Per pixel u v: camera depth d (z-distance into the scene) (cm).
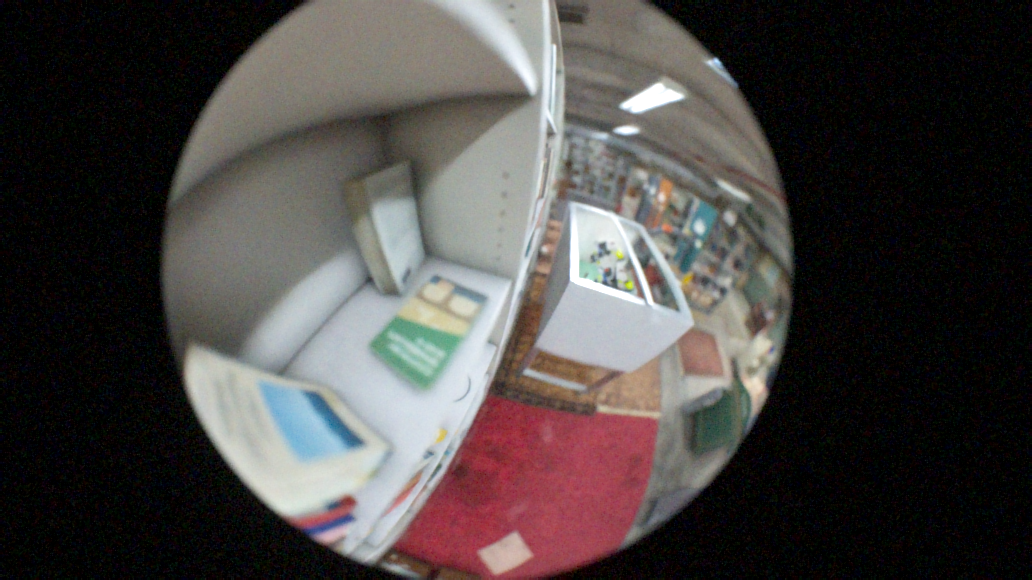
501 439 115.5
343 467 5.3
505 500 66.1
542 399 143.3
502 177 22.6
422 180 28.0
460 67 7.7
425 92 13.3
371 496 6.4
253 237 10.7
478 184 24.7
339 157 19.1
